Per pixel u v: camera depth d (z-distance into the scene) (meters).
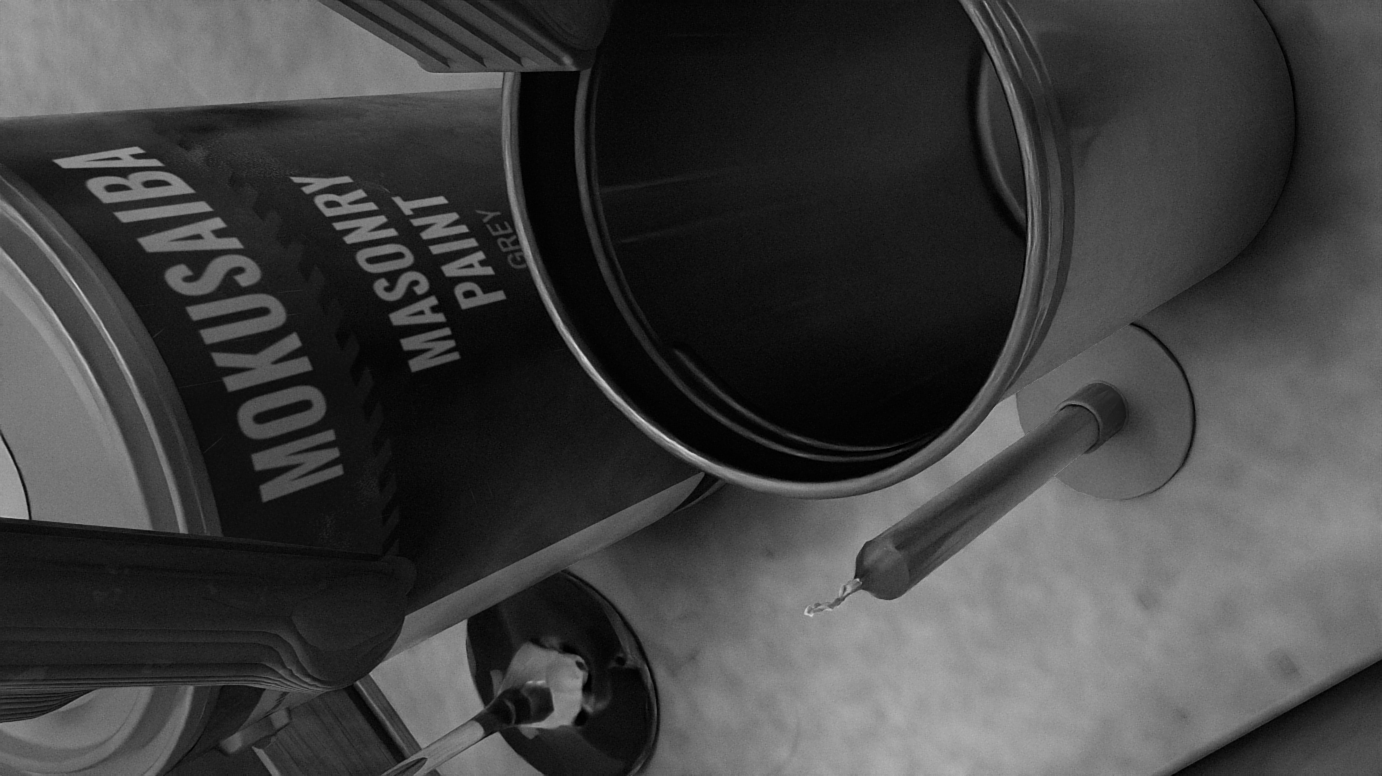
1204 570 0.326
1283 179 0.287
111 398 0.210
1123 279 0.203
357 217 0.255
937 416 0.209
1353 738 0.298
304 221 0.246
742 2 0.219
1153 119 0.202
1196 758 0.342
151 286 0.216
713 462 0.187
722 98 0.227
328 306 0.240
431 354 0.256
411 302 0.255
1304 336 0.302
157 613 0.095
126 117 0.249
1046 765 0.359
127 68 0.429
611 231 0.204
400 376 0.249
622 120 0.205
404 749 1.139
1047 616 0.347
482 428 0.266
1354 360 0.299
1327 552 0.313
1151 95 0.202
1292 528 0.315
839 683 0.379
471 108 0.311
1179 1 0.234
